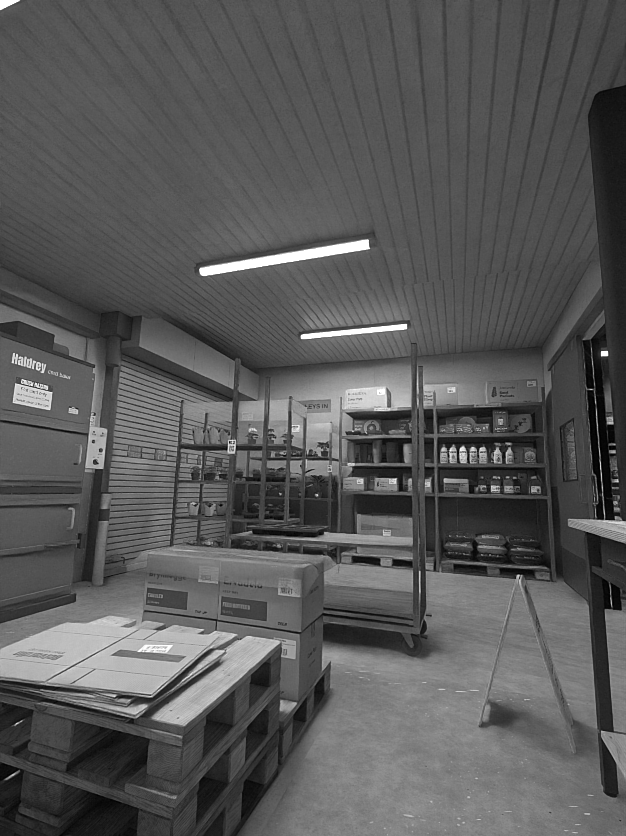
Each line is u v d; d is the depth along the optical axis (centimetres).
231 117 205.1
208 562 188.3
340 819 125.3
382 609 256.0
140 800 96.1
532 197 255.0
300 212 274.3
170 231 298.5
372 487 594.9
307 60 176.9
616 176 179.3
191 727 99.1
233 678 121.5
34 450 317.6
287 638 170.4
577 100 191.6
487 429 527.0
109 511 415.9
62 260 341.3
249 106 198.9
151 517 508.2
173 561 193.5
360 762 151.8
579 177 238.0
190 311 434.7
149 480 506.5
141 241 311.7
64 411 345.1
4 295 343.7
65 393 346.4
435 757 155.7
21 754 110.6
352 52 173.2
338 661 240.4
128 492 474.9
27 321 374.3
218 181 248.4
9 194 264.3
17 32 168.8
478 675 226.7
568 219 274.4
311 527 316.0
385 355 648.9
